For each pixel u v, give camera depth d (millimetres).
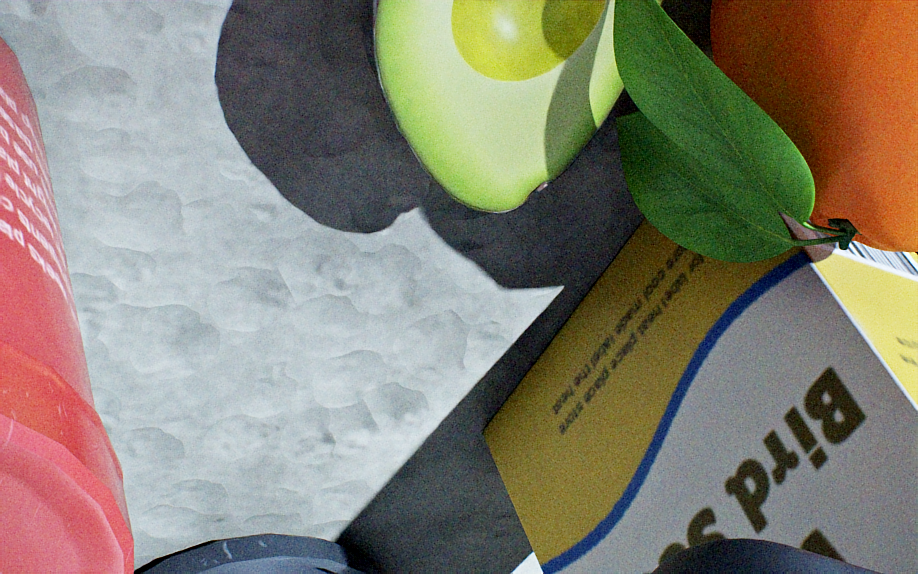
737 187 330
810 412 347
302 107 348
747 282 373
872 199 306
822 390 346
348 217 375
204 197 356
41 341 239
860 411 336
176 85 332
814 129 304
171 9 319
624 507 391
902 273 387
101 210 348
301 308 390
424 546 478
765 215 332
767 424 357
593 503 401
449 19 298
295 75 341
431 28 298
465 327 416
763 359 363
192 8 321
